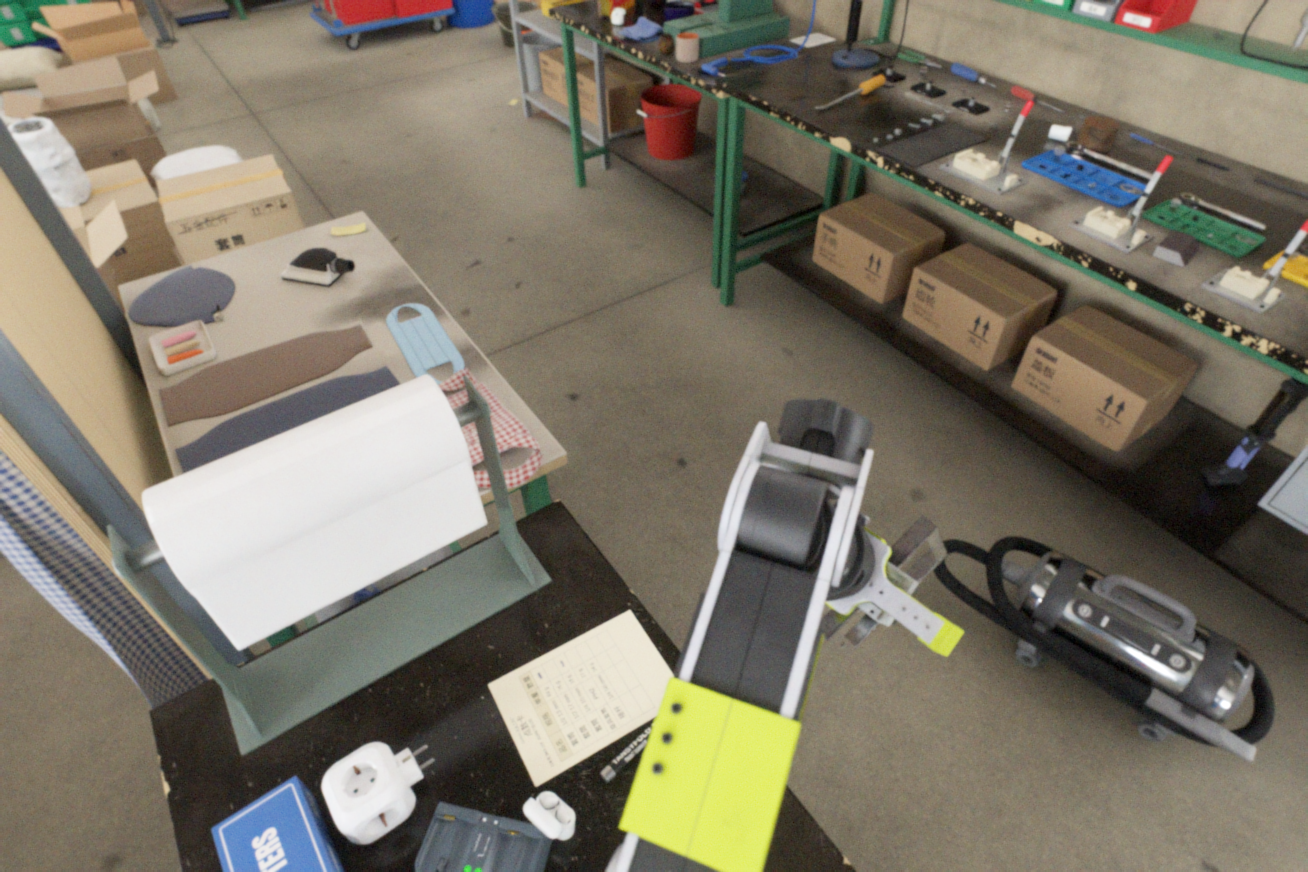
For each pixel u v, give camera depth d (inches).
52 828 61.85
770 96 87.95
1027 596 67.72
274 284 63.52
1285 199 69.08
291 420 51.00
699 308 114.70
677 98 137.12
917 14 97.93
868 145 77.91
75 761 65.79
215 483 28.00
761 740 14.30
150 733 67.56
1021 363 87.73
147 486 48.93
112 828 61.79
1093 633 64.87
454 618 39.74
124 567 27.17
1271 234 64.49
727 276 111.07
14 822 62.22
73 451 32.53
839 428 18.81
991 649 73.07
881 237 100.76
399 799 31.07
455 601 40.50
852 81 91.50
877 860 59.72
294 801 31.15
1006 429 95.23
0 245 42.15
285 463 28.88
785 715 14.48
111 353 58.46
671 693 14.90
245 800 33.26
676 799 14.08
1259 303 56.46
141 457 51.29
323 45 209.79
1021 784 63.84
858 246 101.96
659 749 14.50
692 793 14.09
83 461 33.03
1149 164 74.56
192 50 208.20
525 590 40.99
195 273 64.53
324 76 191.36
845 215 105.15
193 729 35.61
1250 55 65.76
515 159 153.55
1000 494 87.41
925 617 19.98
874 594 20.96
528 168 150.41
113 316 61.33
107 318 61.15
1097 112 84.23
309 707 36.19
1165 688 62.42
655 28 108.74
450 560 42.45
